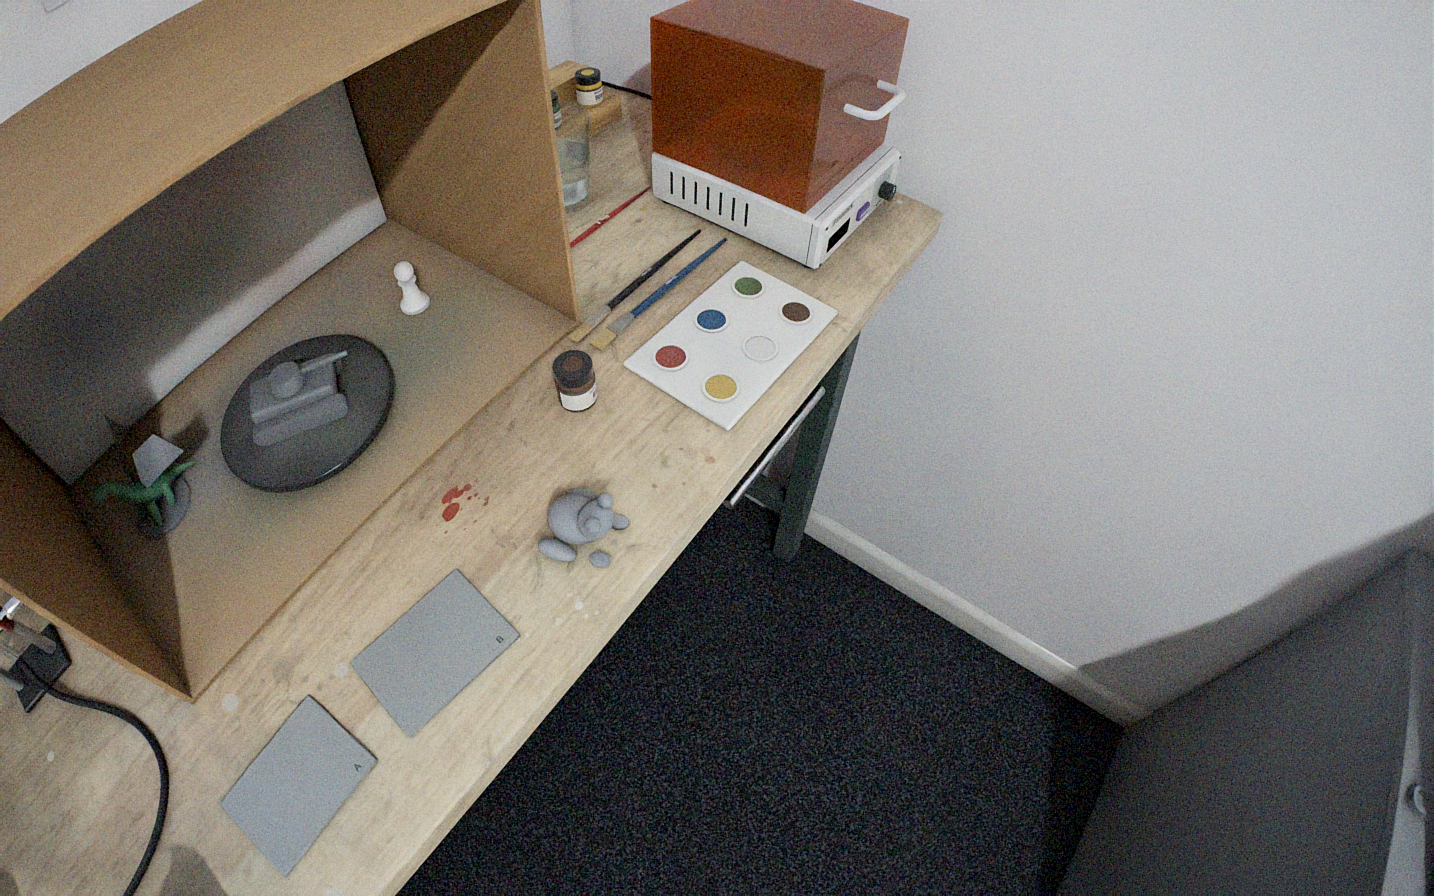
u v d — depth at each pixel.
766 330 0.601
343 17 0.340
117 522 0.469
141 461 0.432
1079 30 0.518
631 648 1.260
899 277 0.687
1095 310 0.710
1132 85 0.522
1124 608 0.991
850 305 0.633
